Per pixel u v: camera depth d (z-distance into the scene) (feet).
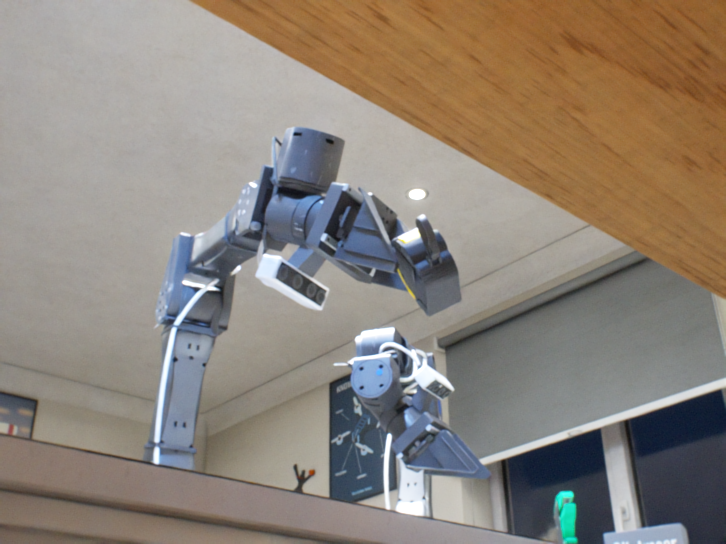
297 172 3.355
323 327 14.289
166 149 10.278
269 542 1.878
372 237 3.076
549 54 0.889
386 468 5.047
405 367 4.849
